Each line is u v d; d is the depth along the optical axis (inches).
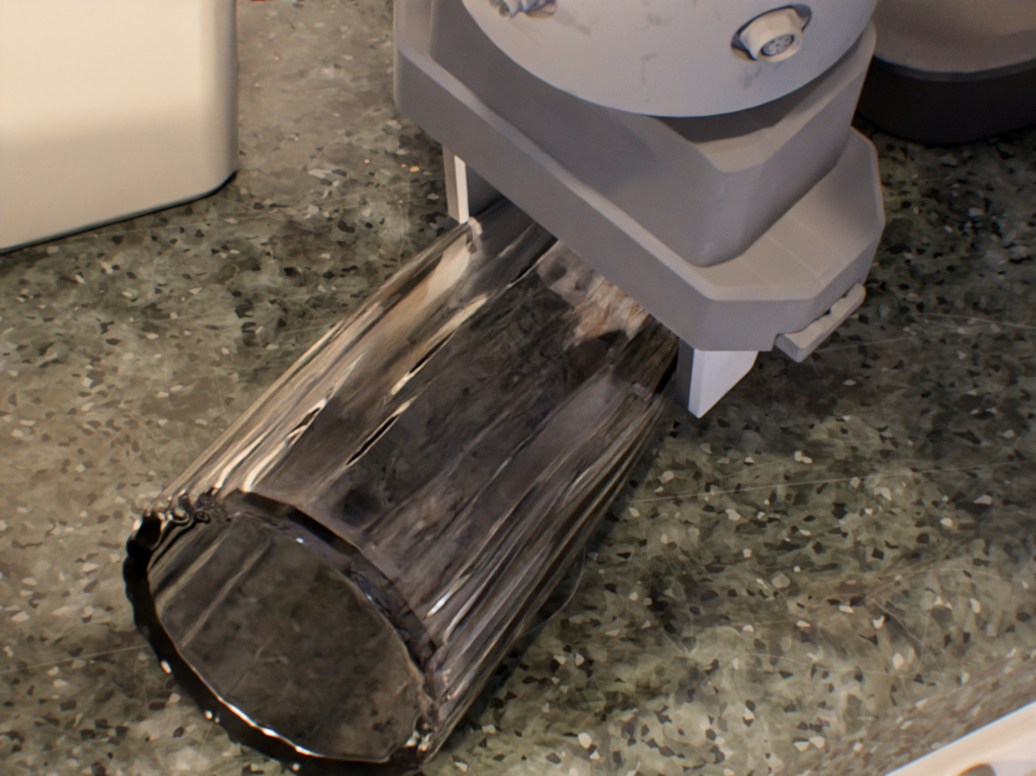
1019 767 29.38
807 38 19.34
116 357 27.11
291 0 31.65
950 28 31.07
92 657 24.21
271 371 26.98
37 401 26.64
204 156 28.36
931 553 25.22
